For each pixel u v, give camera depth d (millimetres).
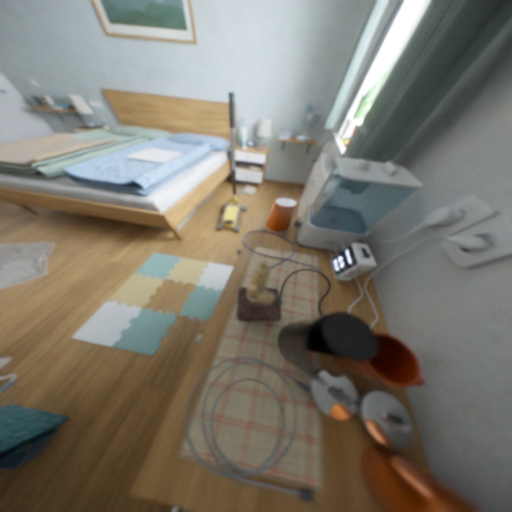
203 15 1308
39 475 607
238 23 1312
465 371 216
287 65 1462
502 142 252
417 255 333
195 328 1000
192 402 245
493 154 258
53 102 2040
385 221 459
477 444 188
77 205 1263
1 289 1077
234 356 288
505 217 219
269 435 227
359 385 274
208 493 192
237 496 192
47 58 1716
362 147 455
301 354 179
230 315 338
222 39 1398
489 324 208
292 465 210
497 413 181
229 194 2196
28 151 1266
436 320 266
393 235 414
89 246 1387
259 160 1972
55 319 976
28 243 1353
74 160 1267
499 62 291
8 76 1925
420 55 309
